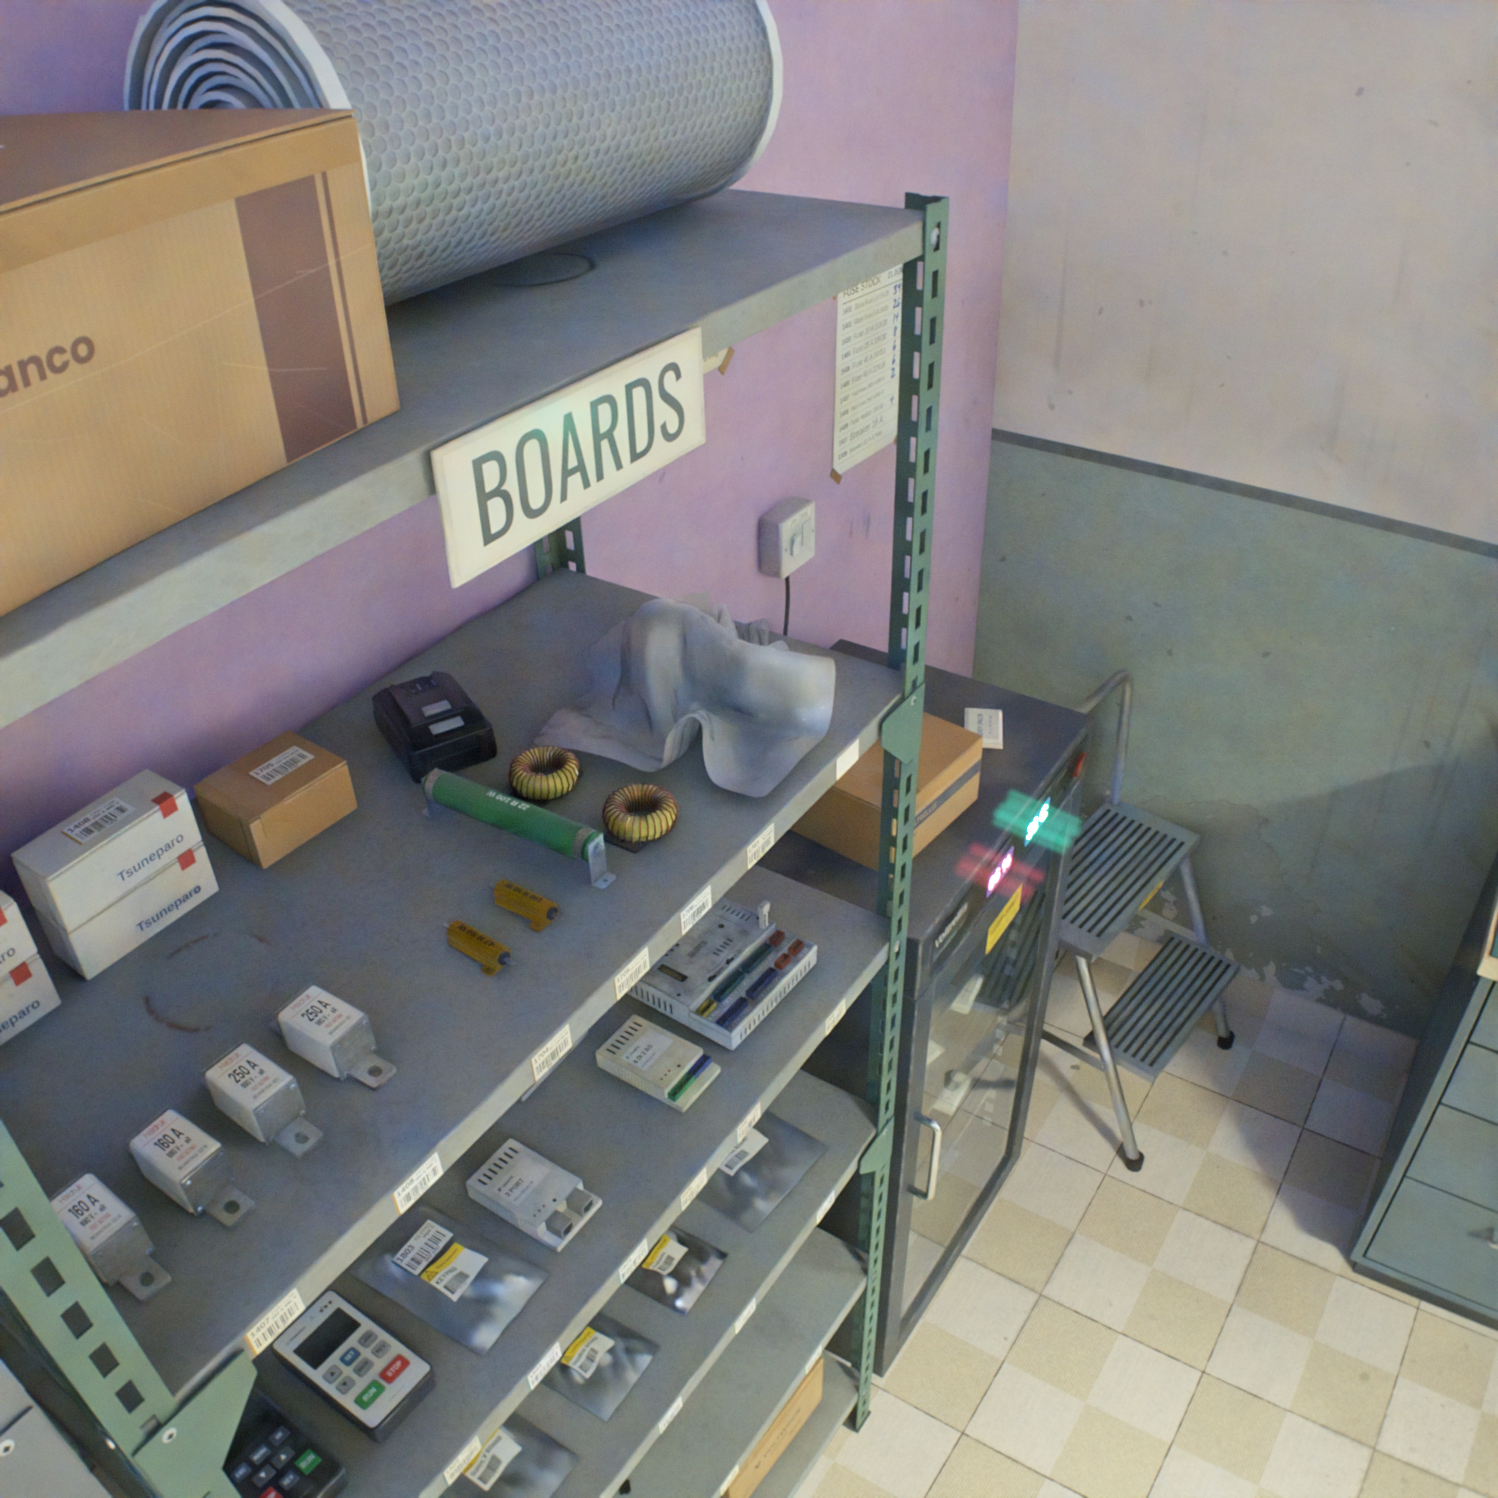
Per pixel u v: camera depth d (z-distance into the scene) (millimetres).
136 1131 756
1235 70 1862
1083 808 2728
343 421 618
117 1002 895
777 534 1789
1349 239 1892
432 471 618
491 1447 1216
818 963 1360
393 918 966
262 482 581
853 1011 1599
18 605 488
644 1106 1209
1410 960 2442
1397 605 2130
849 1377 1961
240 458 568
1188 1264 2236
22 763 962
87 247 471
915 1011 1536
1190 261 2052
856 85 1669
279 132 536
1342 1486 1868
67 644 479
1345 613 2192
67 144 552
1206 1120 2503
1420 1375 2014
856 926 1405
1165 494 2281
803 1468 1838
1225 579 2294
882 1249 1758
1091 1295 2197
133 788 943
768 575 1869
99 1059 850
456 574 644
